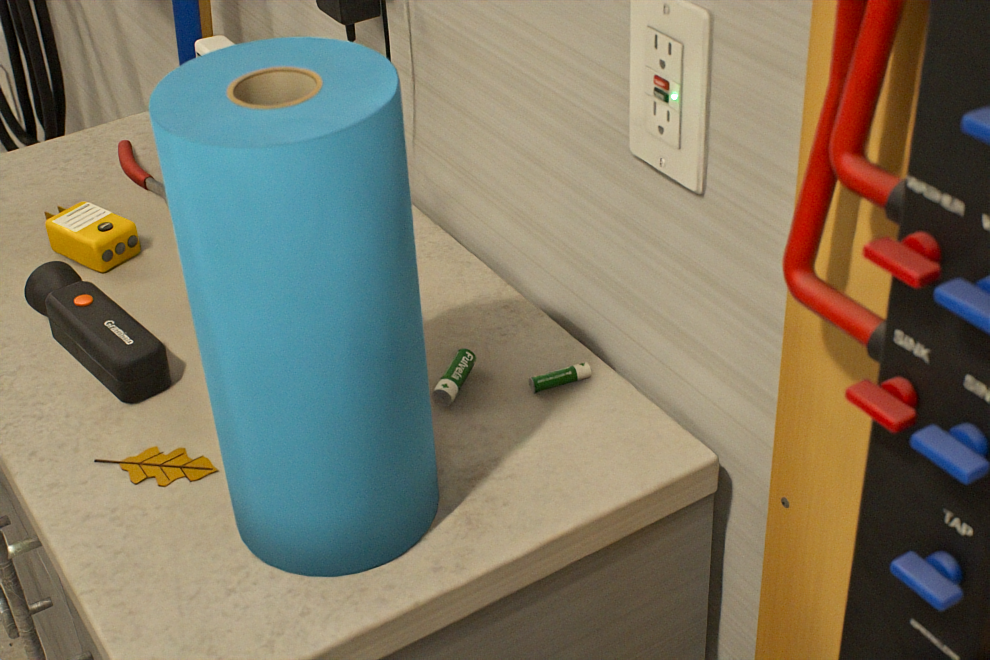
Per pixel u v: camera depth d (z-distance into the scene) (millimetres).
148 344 948
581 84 901
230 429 771
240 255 686
